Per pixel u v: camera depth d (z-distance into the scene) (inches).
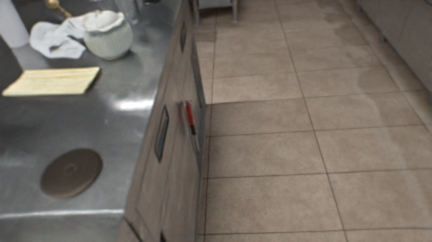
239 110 77.88
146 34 39.29
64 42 38.56
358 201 55.56
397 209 53.53
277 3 124.34
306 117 73.27
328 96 78.21
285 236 52.31
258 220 55.04
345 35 99.63
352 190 57.37
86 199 21.13
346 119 71.30
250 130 72.09
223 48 102.26
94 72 32.75
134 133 25.58
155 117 28.64
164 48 36.00
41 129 27.36
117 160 23.52
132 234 21.35
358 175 59.66
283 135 69.73
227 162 65.67
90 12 47.32
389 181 57.86
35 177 23.16
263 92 82.27
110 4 48.90
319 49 95.05
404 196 55.21
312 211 55.16
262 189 59.73
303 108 75.75
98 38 32.47
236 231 53.97
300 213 55.13
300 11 116.49
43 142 26.03
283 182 60.39
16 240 19.39
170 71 36.01
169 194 32.59
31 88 32.15
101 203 20.75
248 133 71.43
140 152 24.02
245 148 68.07
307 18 111.53
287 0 125.47
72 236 19.13
